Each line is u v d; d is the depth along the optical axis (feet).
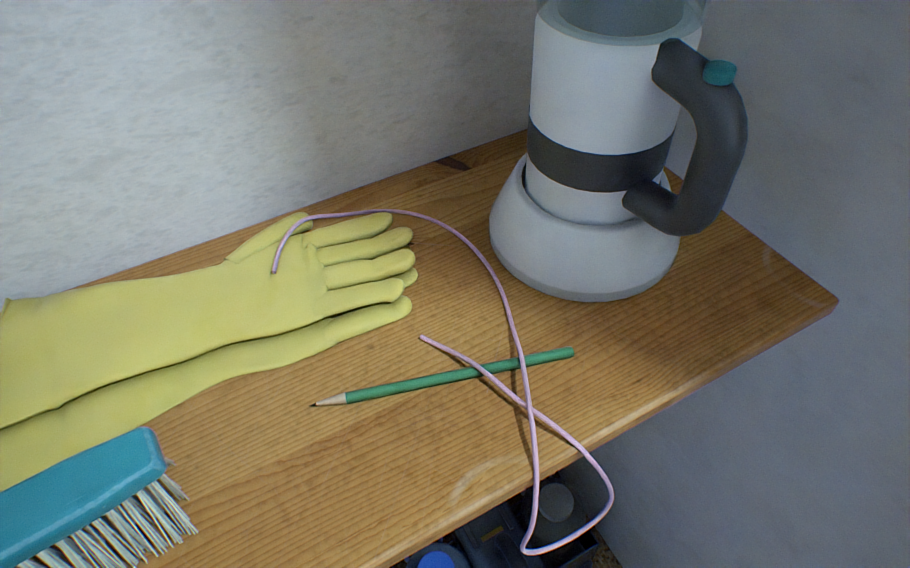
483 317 1.341
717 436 2.217
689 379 1.212
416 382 1.201
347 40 1.384
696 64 0.960
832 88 1.317
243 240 1.542
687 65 0.964
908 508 1.574
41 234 1.334
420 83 1.563
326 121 1.499
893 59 1.189
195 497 1.075
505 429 1.149
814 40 1.313
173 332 1.277
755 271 1.411
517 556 2.762
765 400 1.902
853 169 1.344
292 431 1.160
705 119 0.951
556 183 1.250
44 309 1.330
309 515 1.046
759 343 1.270
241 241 1.539
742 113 0.941
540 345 1.283
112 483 0.898
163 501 1.042
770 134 1.505
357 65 1.439
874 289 1.411
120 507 0.943
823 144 1.386
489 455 1.113
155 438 0.968
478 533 3.094
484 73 1.645
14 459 1.126
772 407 1.885
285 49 1.326
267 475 1.099
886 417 1.521
